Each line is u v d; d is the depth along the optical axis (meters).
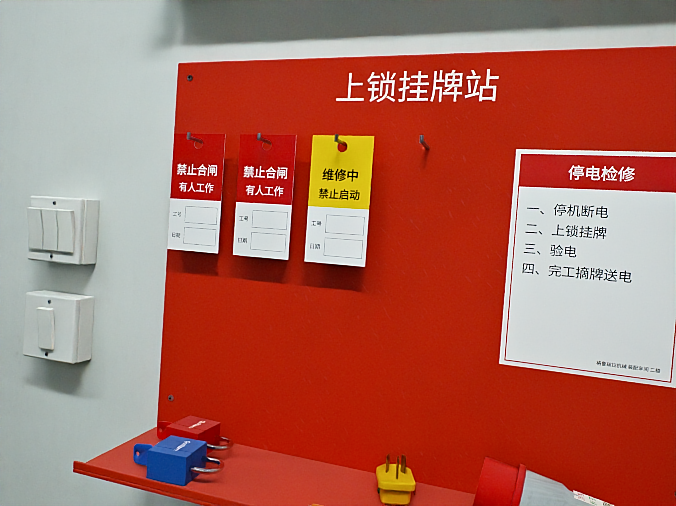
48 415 0.776
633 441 0.532
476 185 0.576
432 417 0.593
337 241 0.605
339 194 0.604
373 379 0.613
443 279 0.588
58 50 0.764
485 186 0.573
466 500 0.564
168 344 0.698
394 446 0.606
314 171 0.613
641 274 0.527
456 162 0.582
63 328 0.723
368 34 0.623
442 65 0.586
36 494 0.784
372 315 0.613
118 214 0.734
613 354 0.536
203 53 0.691
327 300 0.629
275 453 0.647
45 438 0.778
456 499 0.565
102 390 0.746
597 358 0.540
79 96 0.753
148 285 0.721
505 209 0.567
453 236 0.584
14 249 0.793
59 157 0.765
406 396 0.602
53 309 0.728
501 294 0.569
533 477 0.496
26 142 0.783
